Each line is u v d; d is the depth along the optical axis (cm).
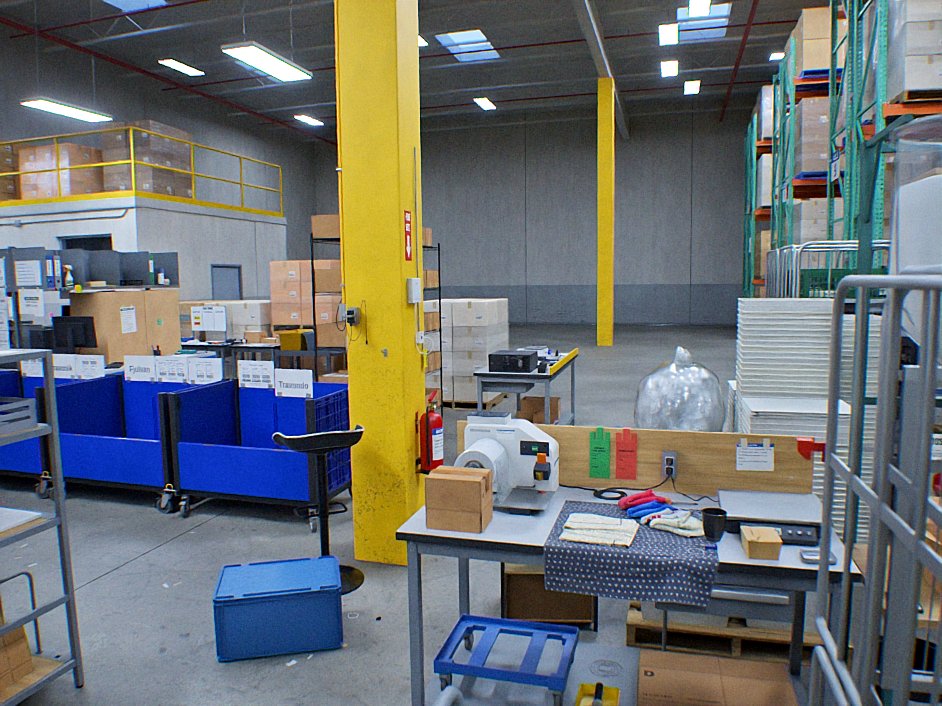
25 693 268.6
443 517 241.8
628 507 254.9
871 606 104.6
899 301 110.1
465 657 286.1
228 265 1281.1
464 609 307.0
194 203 1188.6
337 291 641.6
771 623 317.8
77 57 1679.6
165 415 515.4
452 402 941.9
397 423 418.8
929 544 221.8
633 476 283.4
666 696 243.5
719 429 359.9
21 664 279.1
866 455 374.6
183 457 512.6
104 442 533.5
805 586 207.6
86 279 749.1
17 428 271.2
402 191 406.8
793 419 303.0
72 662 291.8
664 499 249.2
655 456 280.3
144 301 765.8
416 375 435.0
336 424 517.2
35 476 562.8
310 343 916.6
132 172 1050.1
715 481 274.5
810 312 330.1
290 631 325.3
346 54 402.6
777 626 317.4
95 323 717.2
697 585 211.7
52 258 665.5
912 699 225.4
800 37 1230.3
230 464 501.0
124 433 626.7
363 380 422.2
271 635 323.3
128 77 1847.6
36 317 1134.5
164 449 517.0
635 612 338.5
